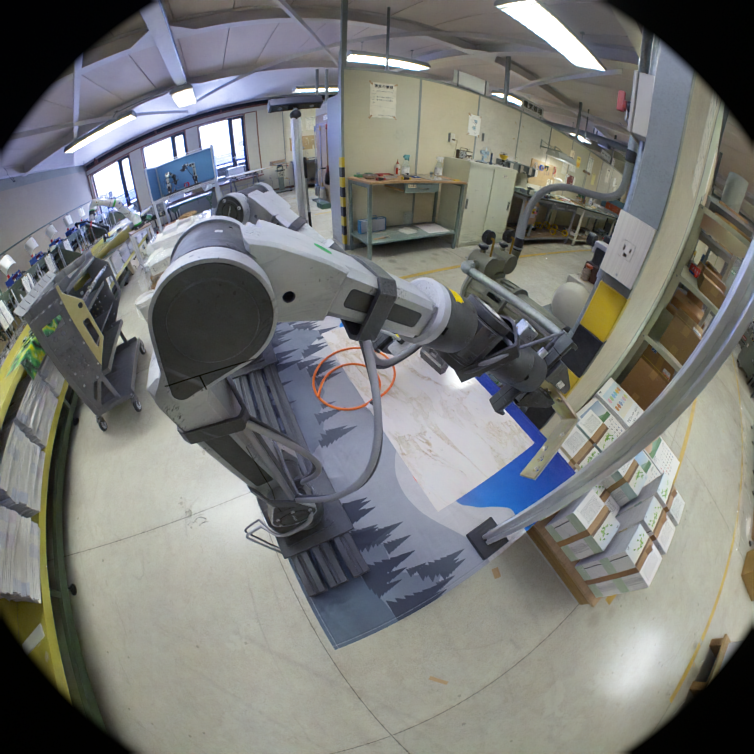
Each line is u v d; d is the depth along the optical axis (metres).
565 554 0.865
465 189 2.536
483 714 0.483
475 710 0.506
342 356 0.729
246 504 1.126
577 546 0.795
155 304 0.087
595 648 0.585
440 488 0.501
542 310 0.935
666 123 0.108
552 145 2.838
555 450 0.365
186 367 0.115
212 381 0.128
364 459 0.541
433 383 0.674
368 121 1.901
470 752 0.329
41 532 0.501
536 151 2.857
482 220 2.977
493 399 0.391
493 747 0.327
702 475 1.059
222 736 0.307
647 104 0.140
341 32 0.994
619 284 0.365
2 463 0.373
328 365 0.708
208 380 0.127
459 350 0.257
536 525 0.969
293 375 0.683
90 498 0.966
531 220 3.078
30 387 0.747
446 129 2.237
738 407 1.476
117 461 1.167
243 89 2.934
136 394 1.513
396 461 0.539
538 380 0.321
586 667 0.526
